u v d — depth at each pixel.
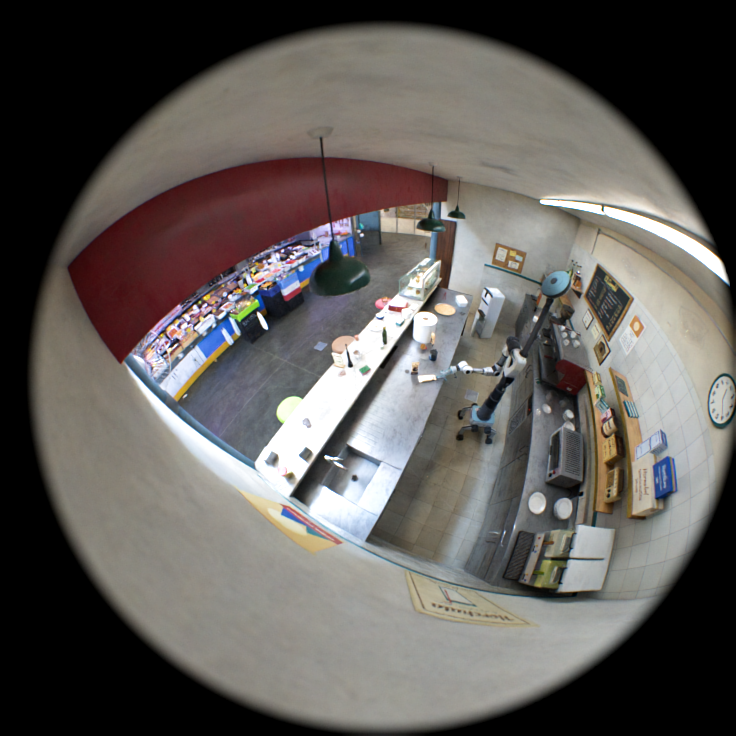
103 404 0.142
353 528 1.246
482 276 3.659
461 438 2.501
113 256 0.167
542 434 1.603
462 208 2.835
